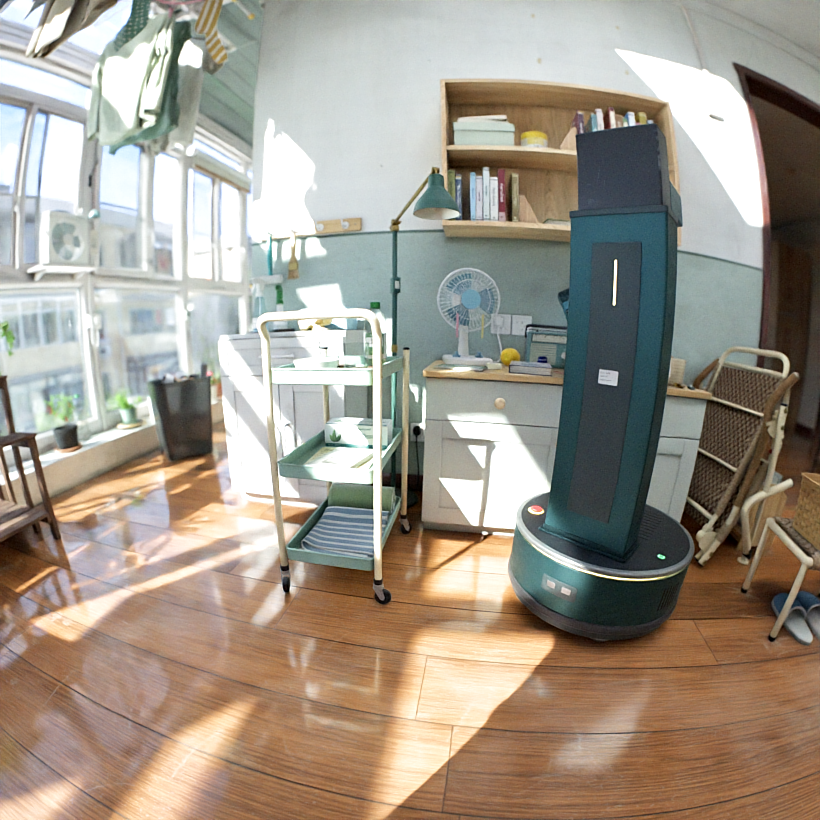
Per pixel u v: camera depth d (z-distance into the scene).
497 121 1.229
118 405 2.463
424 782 0.618
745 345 1.391
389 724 0.750
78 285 2.065
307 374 0.974
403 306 1.709
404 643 0.989
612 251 0.741
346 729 0.737
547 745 0.672
